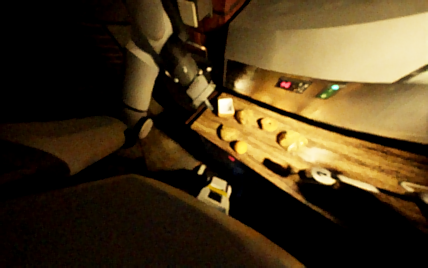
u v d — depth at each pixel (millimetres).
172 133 1641
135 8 187
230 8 438
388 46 282
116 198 61
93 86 1271
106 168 1039
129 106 275
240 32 390
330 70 326
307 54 330
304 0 370
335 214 364
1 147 125
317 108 404
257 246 56
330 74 329
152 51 277
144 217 54
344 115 383
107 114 248
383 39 280
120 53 996
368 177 402
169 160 1438
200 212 65
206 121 589
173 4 225
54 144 146
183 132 1627
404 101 319
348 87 333
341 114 385
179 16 235
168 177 1333
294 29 322
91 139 180
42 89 939
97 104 241
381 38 280
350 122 391
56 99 965
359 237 344
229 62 471
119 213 54
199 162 1381
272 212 1067
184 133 1616
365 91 327
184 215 60
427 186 389
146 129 303
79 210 54
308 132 493
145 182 77
